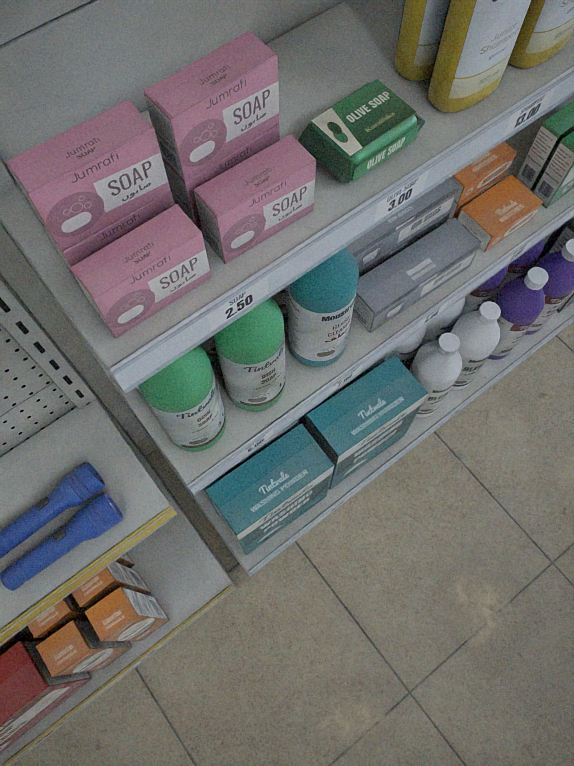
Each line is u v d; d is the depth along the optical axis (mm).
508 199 955
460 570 1289
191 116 415
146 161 420
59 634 874
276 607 1263
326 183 539
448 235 907
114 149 396
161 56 543
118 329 473
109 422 897
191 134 428
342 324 785
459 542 1311
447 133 560
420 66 565
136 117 404
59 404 878
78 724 1184
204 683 1210
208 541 1314
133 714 1190
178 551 1170
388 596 1270
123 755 1164
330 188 537
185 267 466
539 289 1095
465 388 1294
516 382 1450
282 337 717
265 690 1205
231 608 1262
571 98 1088
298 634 1243
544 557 1298
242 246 501
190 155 443
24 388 794
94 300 427
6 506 851
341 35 608
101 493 857
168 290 475
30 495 857
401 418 1065
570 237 1205
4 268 689
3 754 1044
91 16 475
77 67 500
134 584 1030
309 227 521
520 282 1121
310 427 1049
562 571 1287
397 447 1246
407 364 1215
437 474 1367
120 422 1171
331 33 609
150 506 850
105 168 403
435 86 551
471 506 1340
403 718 1185
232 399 859
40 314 787
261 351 692
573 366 1465
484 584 1278
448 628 1246
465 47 502
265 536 1123
